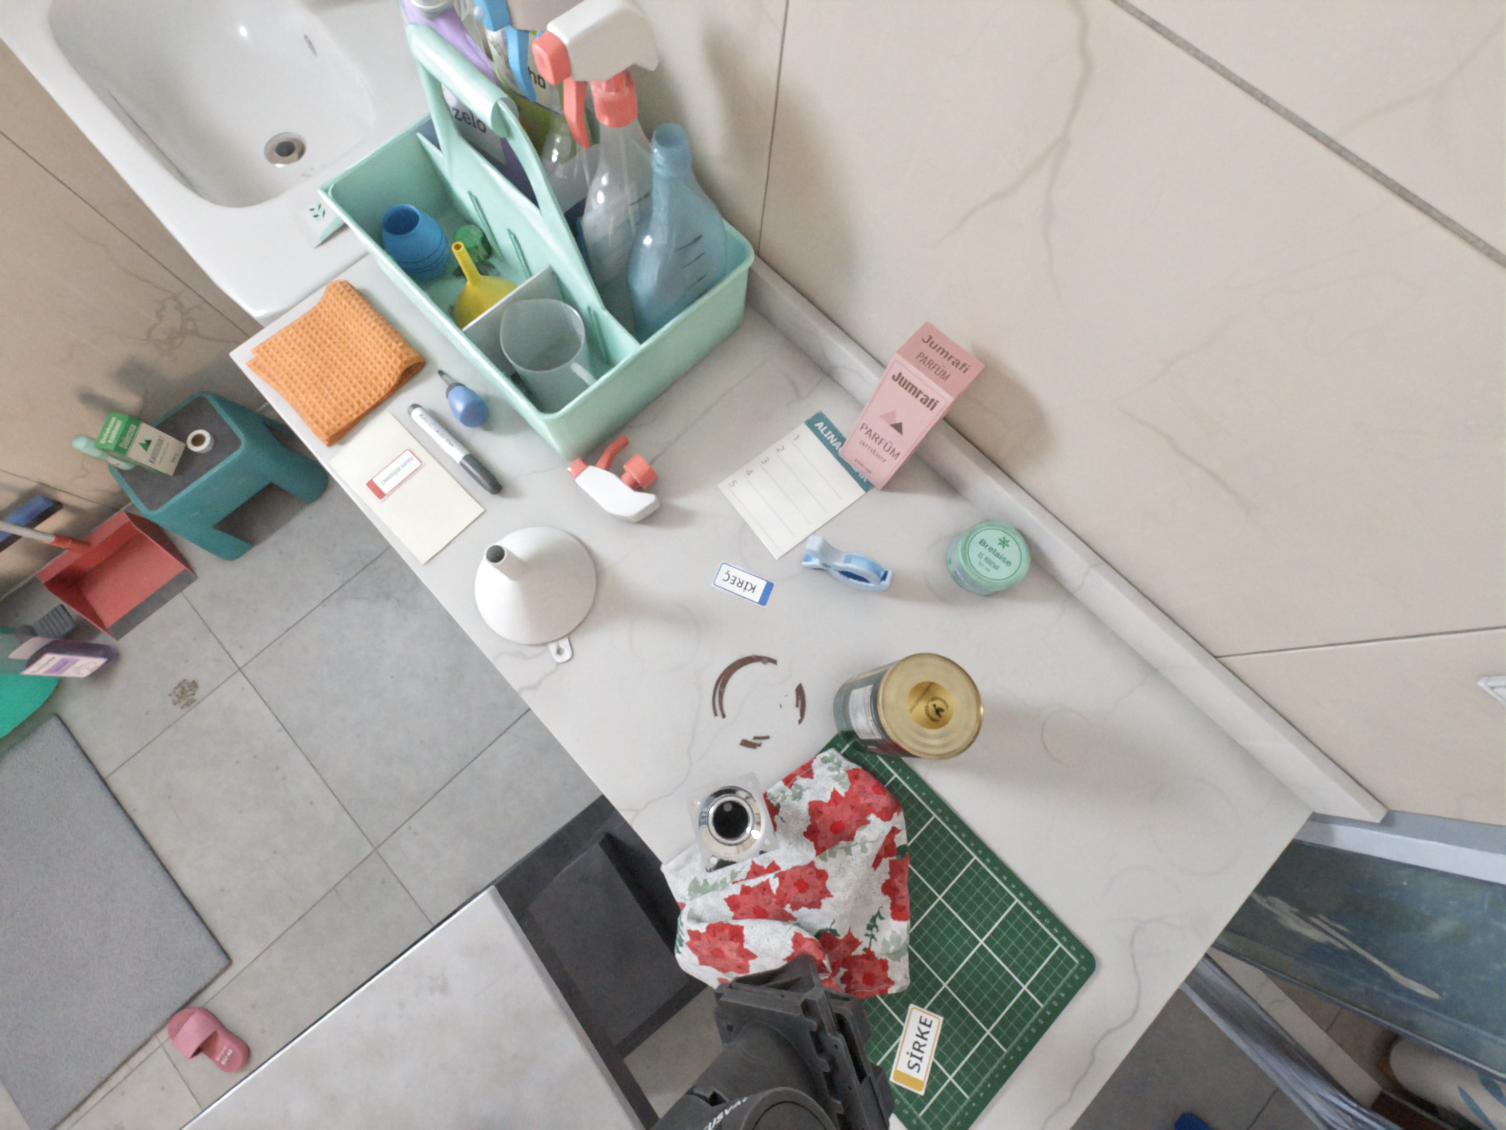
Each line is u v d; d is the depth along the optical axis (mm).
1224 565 416
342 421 576
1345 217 249
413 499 566
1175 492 405
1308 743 467
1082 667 530
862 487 569
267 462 1328
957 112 339
